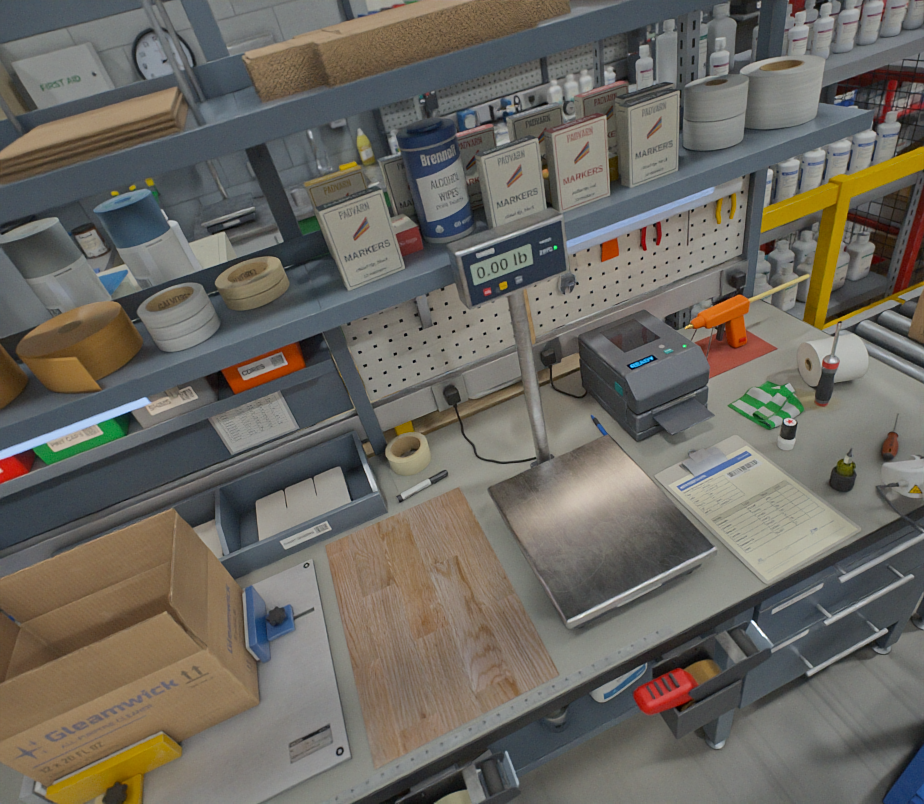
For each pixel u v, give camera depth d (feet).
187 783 3.123
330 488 4.523
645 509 3.603
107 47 9.750
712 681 3.122
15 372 3.181
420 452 4.632
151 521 3.322
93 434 3.542
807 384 4.550
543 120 3.776
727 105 3.693
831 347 4.314
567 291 4.837
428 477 4.613
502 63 2.650
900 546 3.752
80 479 4.164
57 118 2.993
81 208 10.831
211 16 3.003
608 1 2.914
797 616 4.093
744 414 4.432
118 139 2.330
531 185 3.412
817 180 6.268
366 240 3.226
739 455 4.122
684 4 2.807
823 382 4.202
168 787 3.127
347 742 3.117
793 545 3.497
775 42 4.244
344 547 4.218
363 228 3.185
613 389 4.482
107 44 9.730
